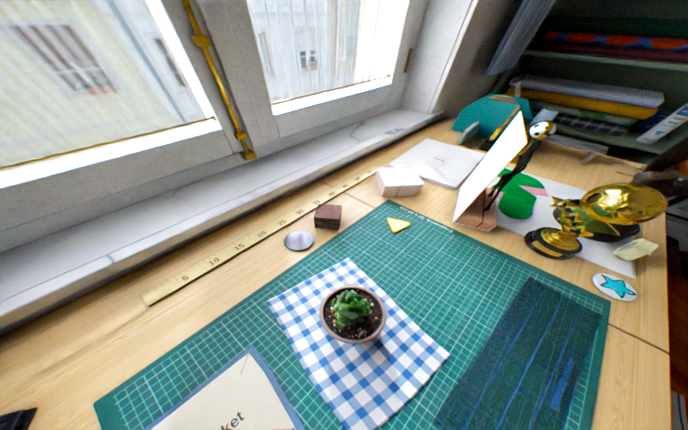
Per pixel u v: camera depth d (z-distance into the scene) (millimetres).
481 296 365
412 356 300
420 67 769
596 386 280
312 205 519
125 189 422
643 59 884
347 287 317
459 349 308
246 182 516
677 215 1291
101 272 348
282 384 276
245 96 449
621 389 280
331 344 309
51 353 298
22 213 345
